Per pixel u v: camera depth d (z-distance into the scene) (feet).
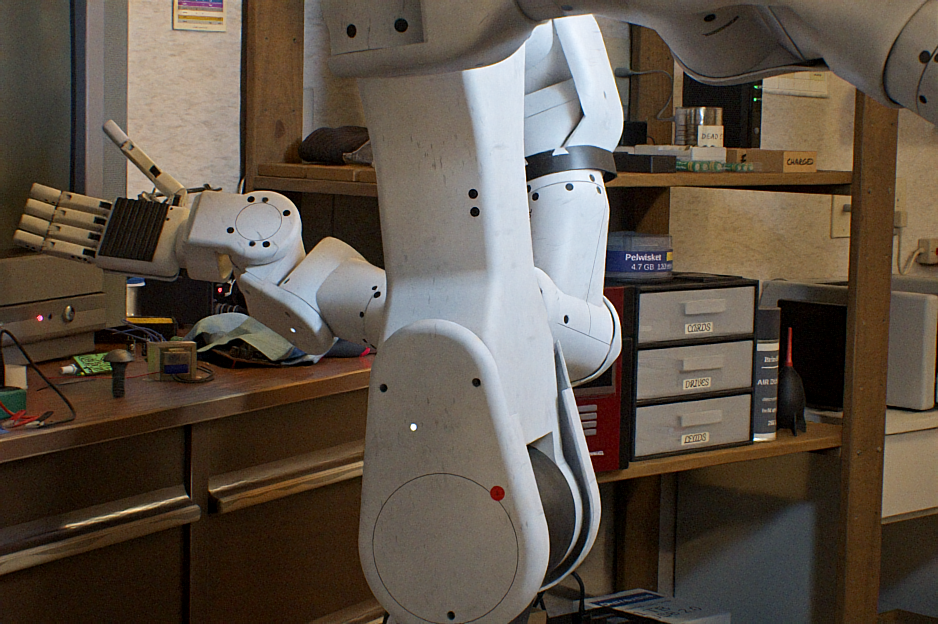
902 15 4.191
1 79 7.151
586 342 6.216
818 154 12.853
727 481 11.877
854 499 10.613
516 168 5.848
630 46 11.579
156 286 8.876
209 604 6.954
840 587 10.647
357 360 7.861
